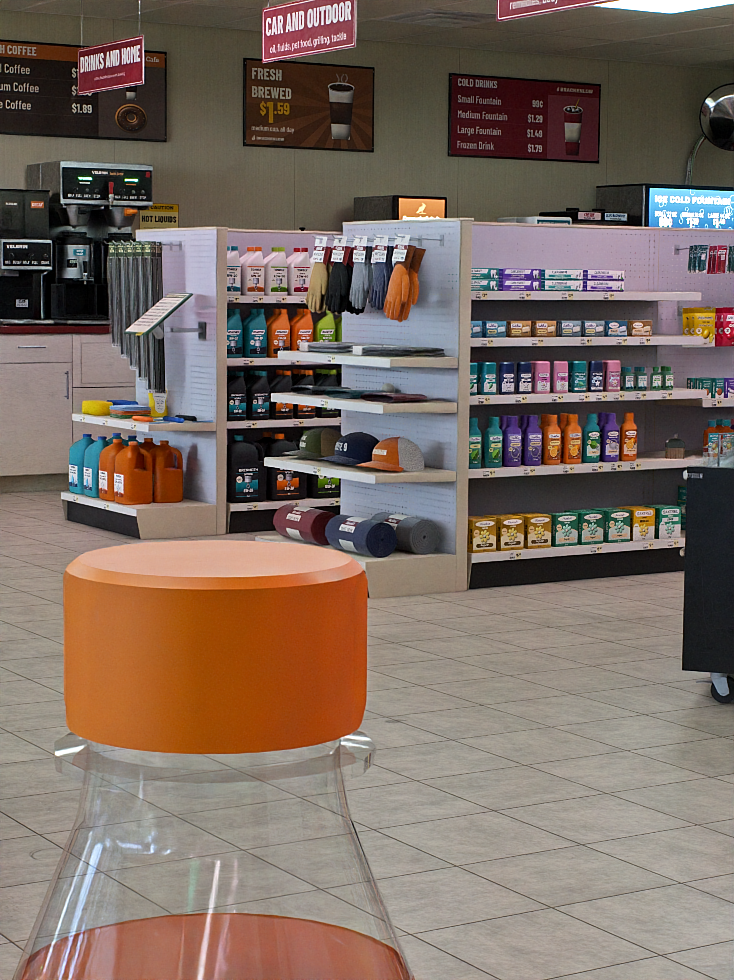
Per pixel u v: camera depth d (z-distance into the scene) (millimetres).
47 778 4836
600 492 8644
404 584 7688
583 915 3830
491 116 13400
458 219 7676
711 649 5702
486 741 5272
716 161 14463
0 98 11621
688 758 5106
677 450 8422
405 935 3703
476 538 7859
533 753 5143
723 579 5672
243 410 9547
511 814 4551
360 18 11829
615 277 8252
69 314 11372
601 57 13770
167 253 9759
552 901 3915
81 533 9478
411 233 7956
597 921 3795
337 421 9795
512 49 13349
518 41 12902
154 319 9289
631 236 8606
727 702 5778
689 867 4152
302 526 8066
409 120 13090
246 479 9542
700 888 4009
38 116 11751
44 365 11198
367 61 12887
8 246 11124
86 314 11465
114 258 9869
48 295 11580
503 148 13473
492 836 4369
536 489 8465
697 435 8898
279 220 12659
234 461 9509
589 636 6853
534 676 6148
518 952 3615
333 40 8666
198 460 9582
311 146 12711
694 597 5704
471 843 4313
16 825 4419
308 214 12763
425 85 13130
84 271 11366
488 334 7924
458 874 4087
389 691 5901
